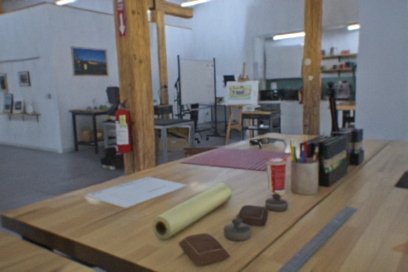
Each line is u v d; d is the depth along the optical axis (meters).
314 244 0.776
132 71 3.279
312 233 0.837
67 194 1.220
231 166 1.516
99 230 0.900
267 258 0.725
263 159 1.633
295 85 8.871
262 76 8.931
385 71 2.254
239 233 0.802
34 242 1.116
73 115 7.505
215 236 0.835
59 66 7.393
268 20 8.394
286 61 8.594
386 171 1.370
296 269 0.677
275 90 8.702
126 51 3.292
